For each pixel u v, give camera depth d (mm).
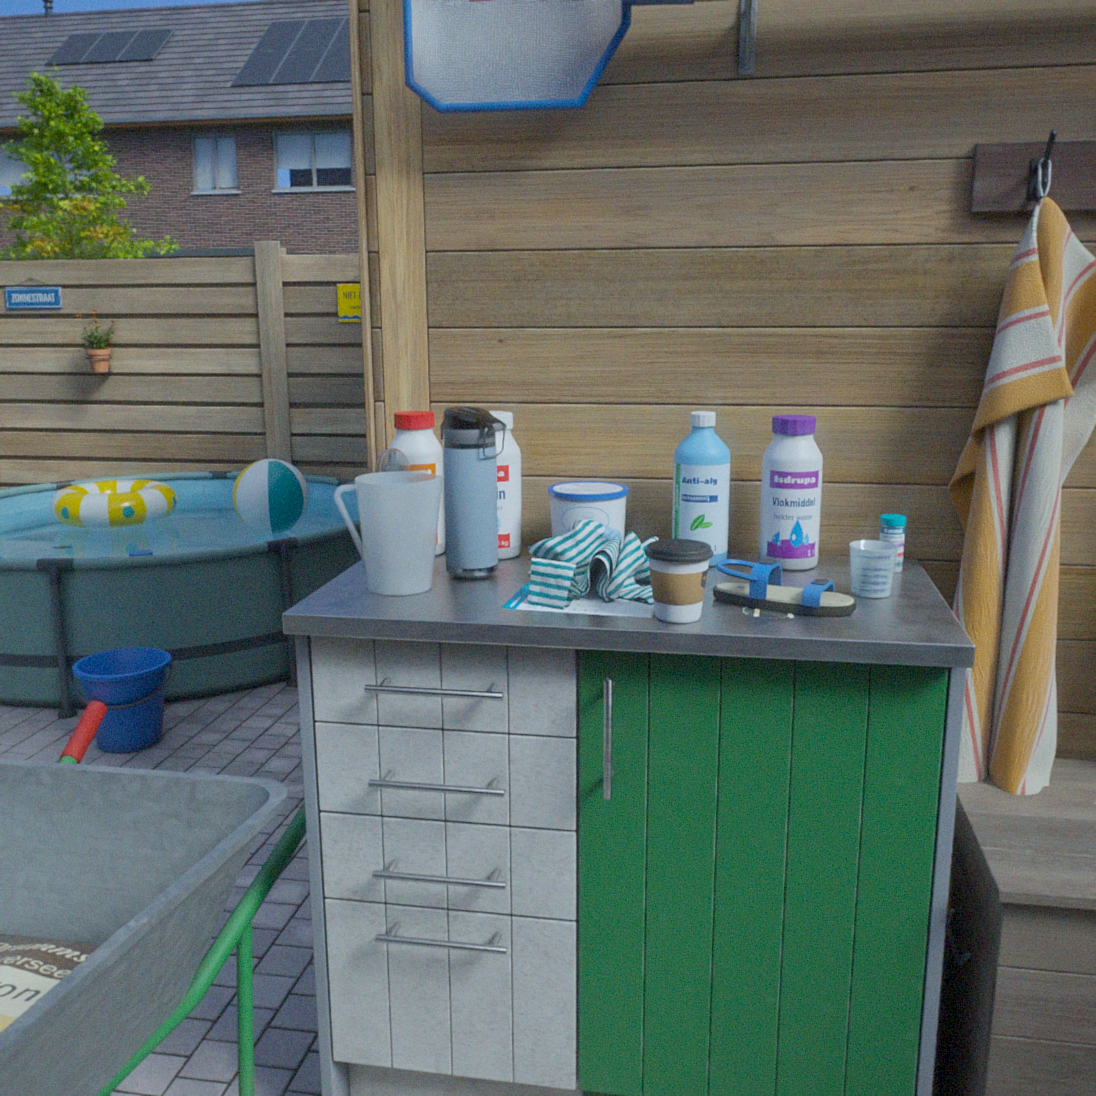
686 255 1741
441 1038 1631
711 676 1434
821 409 1755
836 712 1415
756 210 1707
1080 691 1780
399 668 1511
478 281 1808
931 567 1779
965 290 1679
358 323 5041
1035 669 1624
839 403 1748
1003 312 1607
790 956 1501
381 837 1575
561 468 1852
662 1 1611
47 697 3530
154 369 5271
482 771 1523
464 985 1604
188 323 5188
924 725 1398
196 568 3544
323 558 3857
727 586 1532
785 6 1637
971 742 1679
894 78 1632
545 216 1766
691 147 1704
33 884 1650
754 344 1752
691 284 1749
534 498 1872
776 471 1667
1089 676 1772
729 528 1824
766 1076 1548
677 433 1805
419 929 1597
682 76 1684
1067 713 1793
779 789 1451
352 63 1756
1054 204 1572
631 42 1686
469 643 1485
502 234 1785
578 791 1526
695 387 1783
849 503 1780
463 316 1826
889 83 1635
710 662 1430
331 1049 1675
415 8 1693
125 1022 1351
